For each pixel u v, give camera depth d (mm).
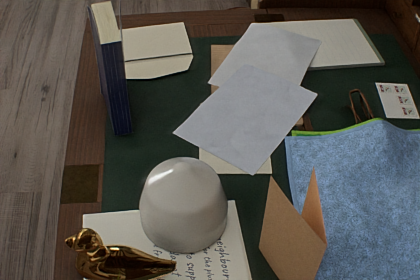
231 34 1001
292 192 722
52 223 1602
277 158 777
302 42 966
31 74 2129
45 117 1943
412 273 616
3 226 1585
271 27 1004
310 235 518
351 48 964
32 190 1694
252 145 794
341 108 856
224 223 669
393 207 690
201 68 926
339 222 679
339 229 673
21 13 2480
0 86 2076
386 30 1029
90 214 702
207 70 922
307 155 771
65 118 1940
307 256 541
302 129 821
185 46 965
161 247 660
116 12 2459
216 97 864
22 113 1959
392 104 864
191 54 953
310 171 746
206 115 834
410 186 714
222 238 678
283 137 804
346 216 681
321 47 963
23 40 2309
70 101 2007
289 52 934
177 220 622
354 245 654
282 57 928
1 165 1769
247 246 669
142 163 769
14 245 1536
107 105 829
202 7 2487
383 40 1002
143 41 976
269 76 899
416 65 948
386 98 874
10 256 1506
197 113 840
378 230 660
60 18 2433
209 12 1057
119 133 806
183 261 652
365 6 1085
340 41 979
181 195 619
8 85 2080
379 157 741
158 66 922
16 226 1587
